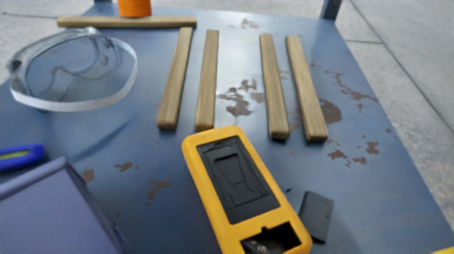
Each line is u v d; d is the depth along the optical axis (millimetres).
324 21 733
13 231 226
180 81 465
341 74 541
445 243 297
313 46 622
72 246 220
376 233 302
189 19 653
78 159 356
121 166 352
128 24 637
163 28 652
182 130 405
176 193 327
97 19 629
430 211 325
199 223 301
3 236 223
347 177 356
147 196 322
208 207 281
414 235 302
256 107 452
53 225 231
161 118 395
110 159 359
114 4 746
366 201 331
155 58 550
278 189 295
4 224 230
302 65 523
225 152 331
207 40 579
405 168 372
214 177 302
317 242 291
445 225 313
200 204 318
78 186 261
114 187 329
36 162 340
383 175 361
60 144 374
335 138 408
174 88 449
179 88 450
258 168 314
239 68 537
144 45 587
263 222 264
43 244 220
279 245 271
